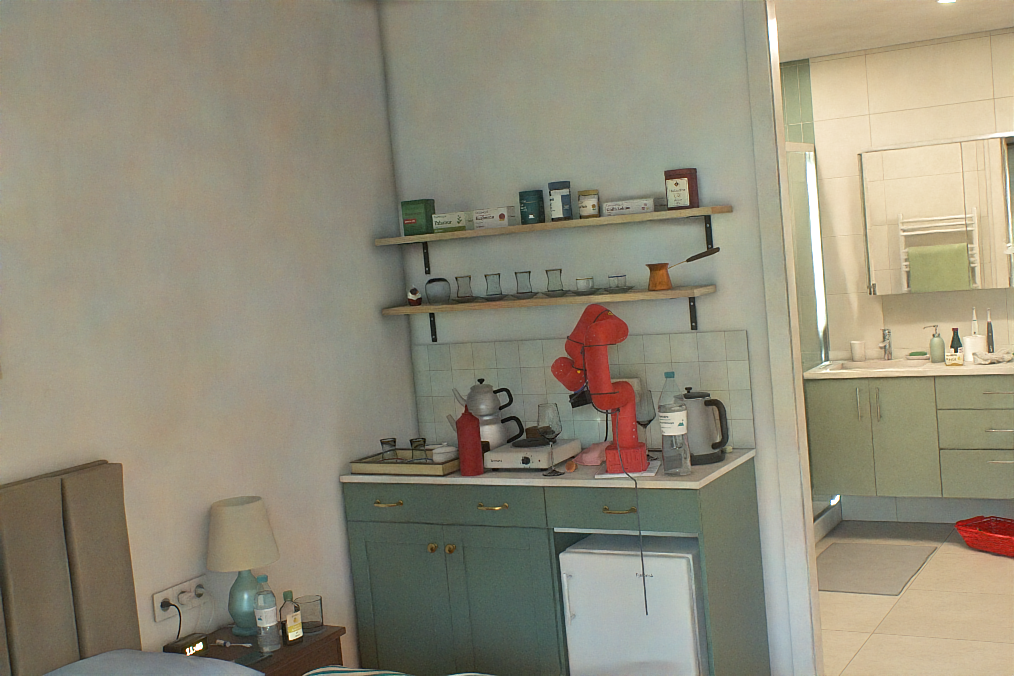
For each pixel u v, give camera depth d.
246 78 4.176
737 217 4.237
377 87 4.814
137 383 3.712
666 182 4.171
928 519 6.583
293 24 4.397
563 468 4.252
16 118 3.380
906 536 6.353
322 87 4.523
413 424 4.932
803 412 4.269
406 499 4.382
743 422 4.297
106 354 3.615
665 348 4.406
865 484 6.248
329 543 4.453
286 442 4.276
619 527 3.989
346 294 4.596
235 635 3.831
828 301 6.709
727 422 4.325
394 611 4.473
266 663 3.538
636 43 4.343
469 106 4.693
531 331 4.673
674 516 3.892
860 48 6.395
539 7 4.507
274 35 4.307
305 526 4.344
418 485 4.350
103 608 3.453
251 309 4.152
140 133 3.761
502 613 4.251
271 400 4.219
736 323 4.281
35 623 3.260
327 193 4.523
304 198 4.411
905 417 6.115
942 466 6.056
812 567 4.286
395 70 4.834
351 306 4.619
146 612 3.706
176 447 3.836
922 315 6.480
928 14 5.432
